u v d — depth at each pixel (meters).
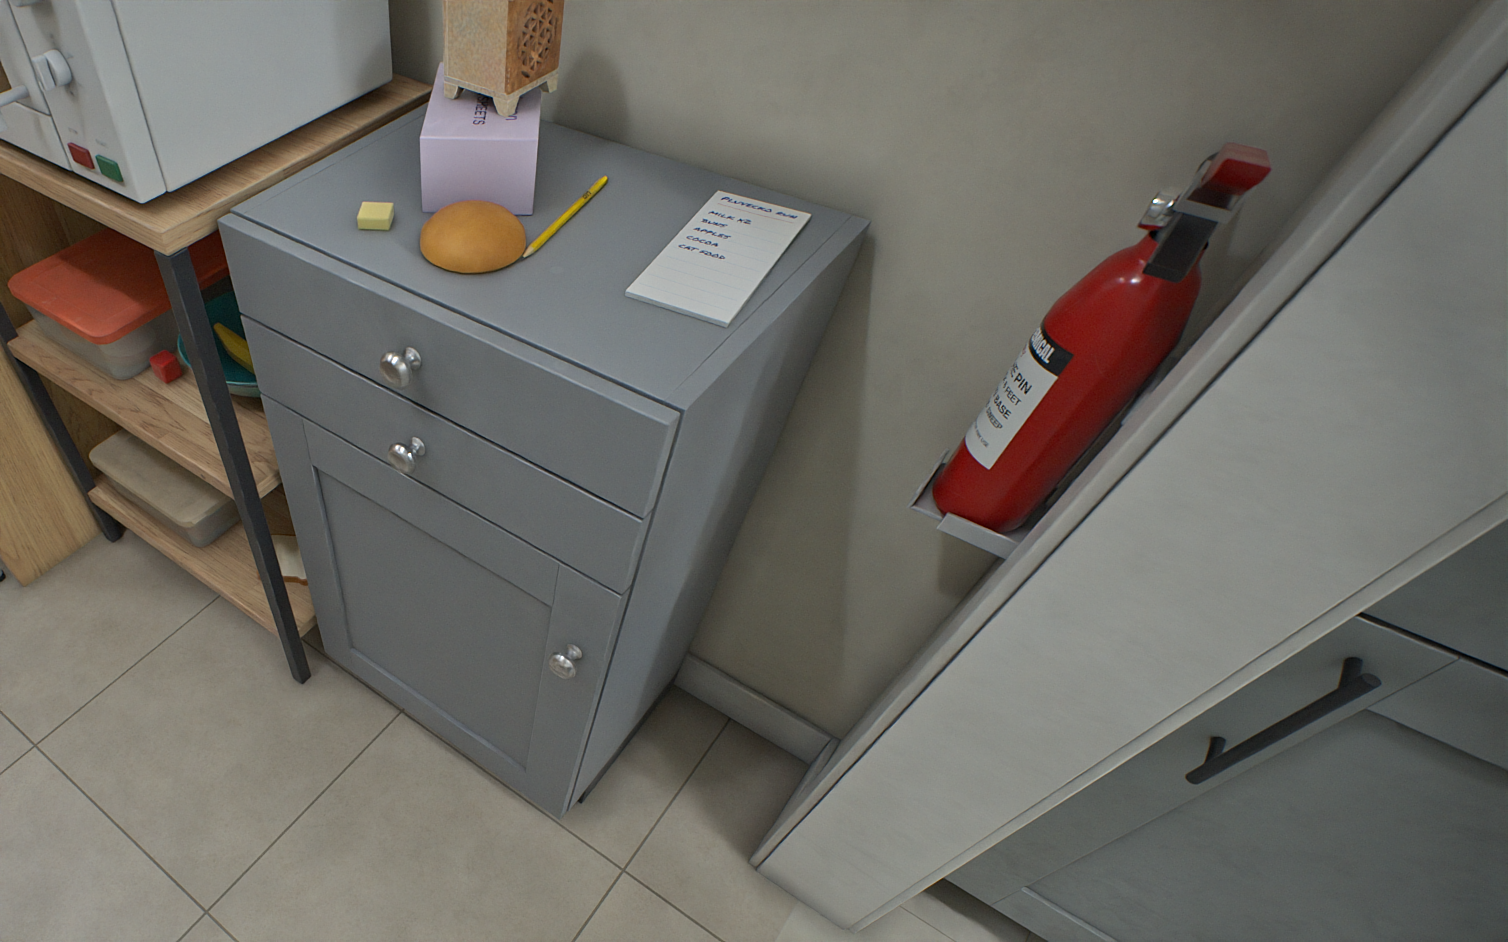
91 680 1.409
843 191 0.720
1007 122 0.616
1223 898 0.817
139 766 1.307
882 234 0.722
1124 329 0.557
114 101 0.662
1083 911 0.955
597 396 0.586
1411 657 0.573
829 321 0.804
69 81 0.670
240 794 1.273
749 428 0.764
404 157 0.806
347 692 1.378
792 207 0.725
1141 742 0.644
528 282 0.667
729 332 0.618
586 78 0.803
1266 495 0.480
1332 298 0.408
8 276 1.213
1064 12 0.559
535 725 1.013
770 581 1.085
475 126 0.694
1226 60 0.525
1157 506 0.522
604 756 1.168
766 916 1.138
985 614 0.660
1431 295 0.386
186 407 1.117
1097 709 0.645
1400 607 0.558
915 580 0.937
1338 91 0.504
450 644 1.037
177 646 1.446
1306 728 0.650
